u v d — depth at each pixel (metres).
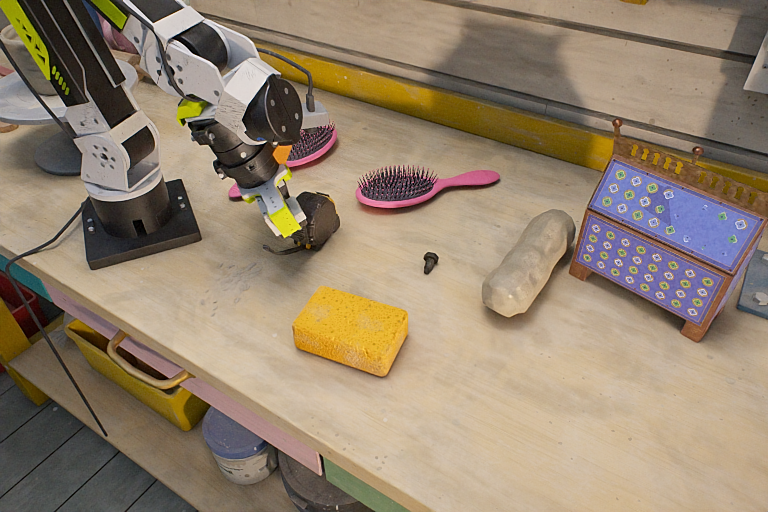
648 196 0.612
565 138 0.889
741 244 0.562
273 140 0.586
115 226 0.746
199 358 0.626
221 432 1.166
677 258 0.600
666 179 0.601
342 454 0.540
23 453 1.508
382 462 0.532
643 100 0.813
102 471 1.468
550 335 0.644
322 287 0.649
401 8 0.942
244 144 0.623
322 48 1.082
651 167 0.609
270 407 0.578
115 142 0.668
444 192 0.854
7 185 0.882
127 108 0.689
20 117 0.803
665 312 0.668
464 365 0.615
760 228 0.553
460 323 0.659
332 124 0.945
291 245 0.767
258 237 0.780
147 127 0.708
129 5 0.539
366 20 0.992
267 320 0.666
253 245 0.768
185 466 1.261
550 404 0.577
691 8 0.718
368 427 0.560
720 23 0.710
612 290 0.696
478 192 0.852
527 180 0.874
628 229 0.626
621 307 0.675
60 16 0.616
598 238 0.660
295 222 0.628
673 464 0.527
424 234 0.781
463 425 0.560
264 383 0.600
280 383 0.600
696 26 0.726
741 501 0.501
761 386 0.590
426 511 0.508
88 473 1.464
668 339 0.638
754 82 0.694
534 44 0.854
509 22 0.856
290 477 1.033
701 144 0.804
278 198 0.630
